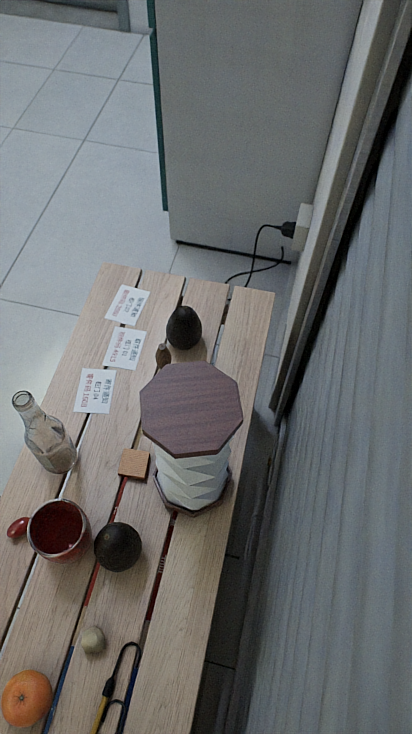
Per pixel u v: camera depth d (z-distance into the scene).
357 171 0.672
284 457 1.140
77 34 2.377
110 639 0.721
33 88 2.158
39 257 1.680
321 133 1.259
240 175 1.420
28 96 2.129
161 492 0.807
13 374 1.454
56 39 2.353
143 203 1.814
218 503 0.801
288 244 1.595
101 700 0.678
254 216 1.533
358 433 0.432
